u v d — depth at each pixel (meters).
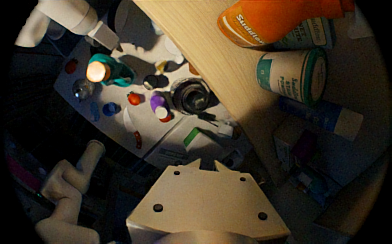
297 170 0.378
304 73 0.132
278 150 0.369
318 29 0.110
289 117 0.338
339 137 0.261
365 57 0.083
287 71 0.160
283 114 0.334
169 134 0.700
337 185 0.376
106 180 1.444
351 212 0.108
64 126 1.146
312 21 0.109
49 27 0.198
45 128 0.844
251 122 0.290
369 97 0.110
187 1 0.145
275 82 0.194
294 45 0.180
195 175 0.112
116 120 0.557
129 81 0.386
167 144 0.712
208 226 0.051
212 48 0.191
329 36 0.102
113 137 0.581
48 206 0.548
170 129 0.734
